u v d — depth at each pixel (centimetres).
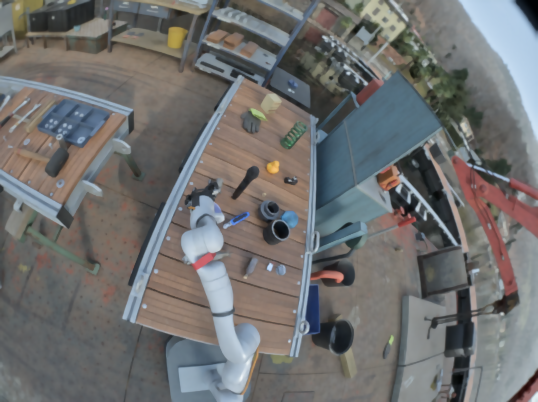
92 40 151.1
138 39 181.2
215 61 230.2
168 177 155.4
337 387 141.1
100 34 150.4
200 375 86.5
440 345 226.4
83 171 61.4
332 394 136.5
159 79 194.0
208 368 89.7
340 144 147.0
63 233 105.9
